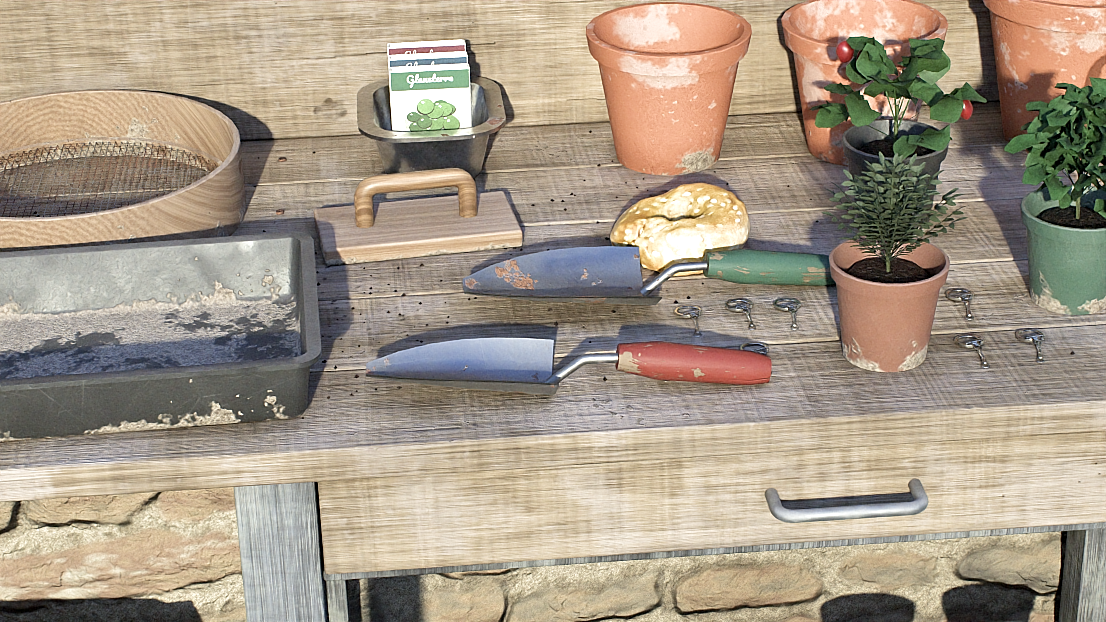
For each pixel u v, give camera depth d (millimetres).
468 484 1622
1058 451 1658
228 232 1903
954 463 1654
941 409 1608
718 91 1977
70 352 1709
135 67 2057
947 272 1638
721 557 2424
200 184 1849
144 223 1816
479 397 1638
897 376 1655
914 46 1857
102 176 2032
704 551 1681
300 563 1646
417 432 1592
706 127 1990
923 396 1626
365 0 2049
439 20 2064
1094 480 1673
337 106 2093
